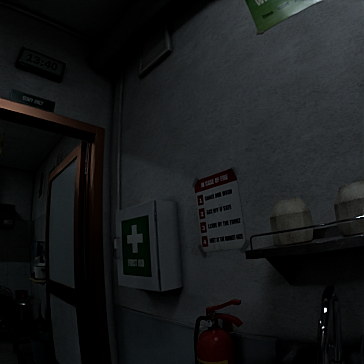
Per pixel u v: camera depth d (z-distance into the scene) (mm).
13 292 2946
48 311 1813
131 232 1043
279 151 743
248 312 724
